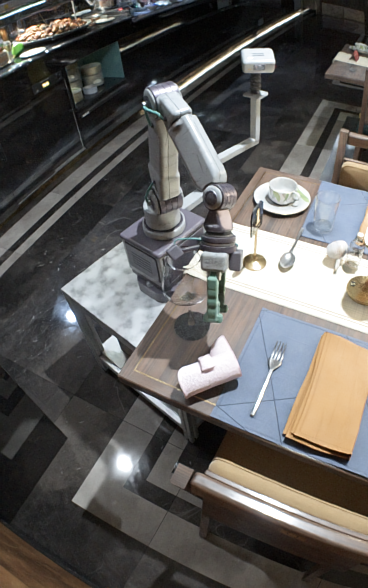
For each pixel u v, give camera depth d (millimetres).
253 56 971
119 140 3115
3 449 1193
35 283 2141
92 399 1651
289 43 4707
